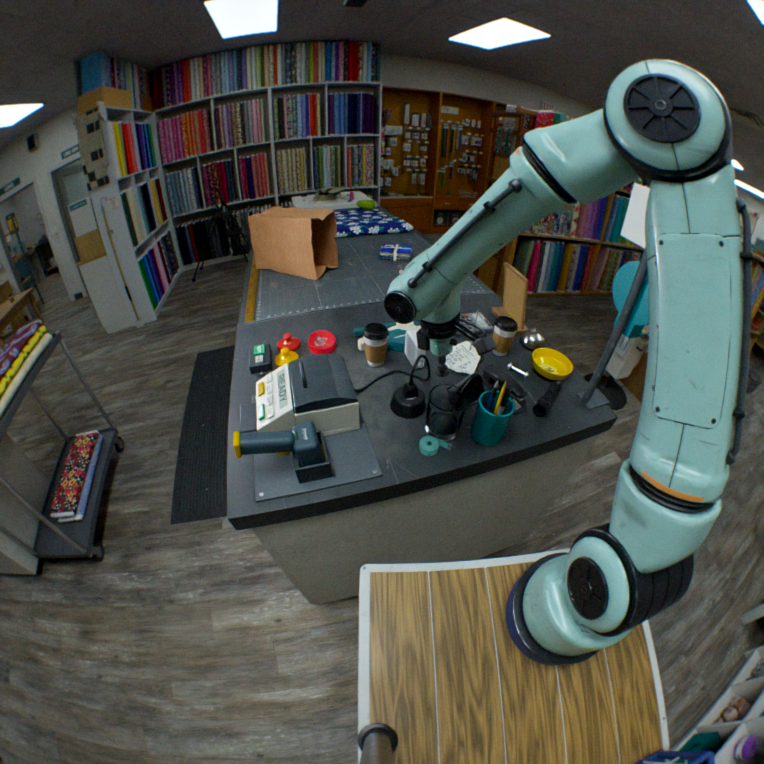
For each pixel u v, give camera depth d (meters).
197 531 1.424
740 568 1.134
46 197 2.369
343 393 0.661
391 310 0.441
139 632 1.007
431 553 1.049
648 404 0.216
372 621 0.407
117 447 1.662
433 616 0.413
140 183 2.404
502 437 0.698
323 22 1.785
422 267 0.376
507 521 1.067
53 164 2.134
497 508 0.940
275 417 0.635
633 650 0.337
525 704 0.309
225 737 0.761
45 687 0.612
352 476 0.639
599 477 1.706
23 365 0.898
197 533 1.416
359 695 0.330
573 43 1.591
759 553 1.159
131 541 1.323
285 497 0.604
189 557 1.321
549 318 2.996
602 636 0.266
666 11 0.506
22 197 3.618
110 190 1.871
